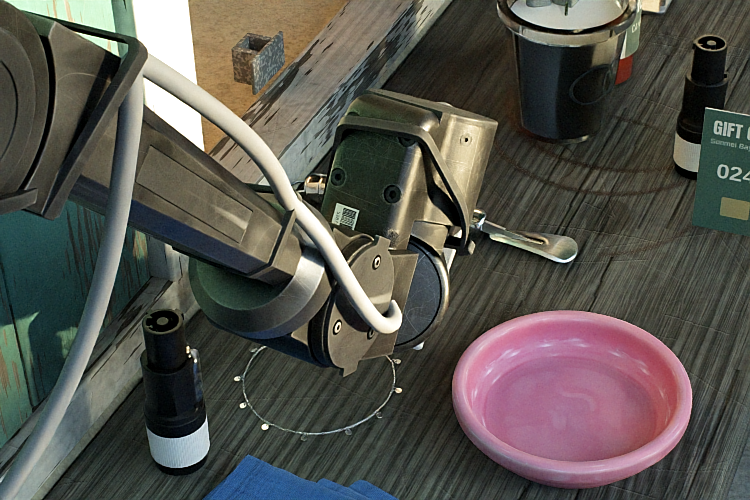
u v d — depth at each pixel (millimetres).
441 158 647
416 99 692
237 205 521
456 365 839
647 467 787
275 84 1064
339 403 860
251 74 1042
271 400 864
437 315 681
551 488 806
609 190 1012
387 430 843
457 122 658
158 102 834
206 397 867
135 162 429
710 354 884
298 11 1208
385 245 618
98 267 453
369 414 853
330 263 572
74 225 803
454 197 657
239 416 854
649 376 849
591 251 962
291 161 1013
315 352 605
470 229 964
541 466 778
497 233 968
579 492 804
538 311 918
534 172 1030
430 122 642
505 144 1057
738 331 899
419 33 1181
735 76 1117
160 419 794
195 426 801
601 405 841
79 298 824
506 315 915
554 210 996
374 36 1111
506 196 1009
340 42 1106
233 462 827
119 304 865
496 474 815
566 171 1030
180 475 820
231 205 517
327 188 657
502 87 1114
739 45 1151
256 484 807
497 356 861
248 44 1065
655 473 813
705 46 980
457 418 816
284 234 551
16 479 486
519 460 782
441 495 804
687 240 968
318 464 824
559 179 1023
